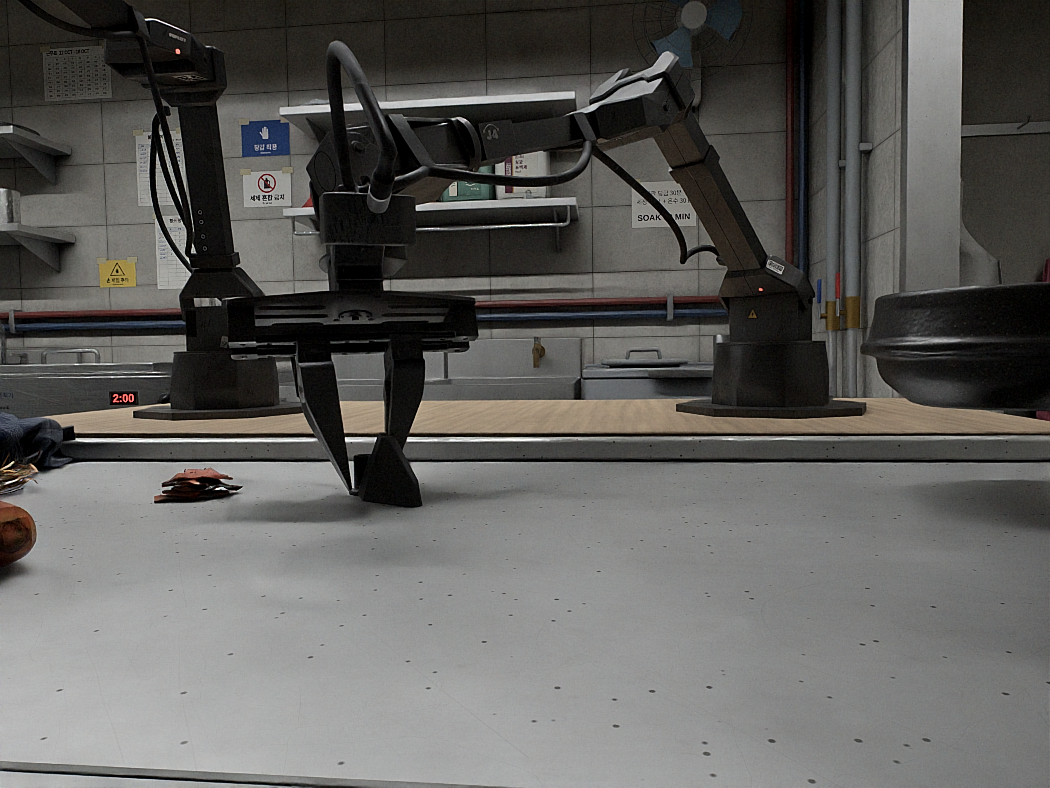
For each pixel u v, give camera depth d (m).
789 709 0.169
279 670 0.195
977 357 0.369
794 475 0.489
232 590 0.263
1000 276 2.542
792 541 0.319
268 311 0.433
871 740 0.155
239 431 0.703
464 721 0.166
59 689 0.186
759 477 0.483
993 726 0.160
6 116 2.982
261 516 0.387
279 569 0.289
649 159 2.709
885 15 1.917
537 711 0.170
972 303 0.369
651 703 0.173
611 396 2.174
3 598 0.258
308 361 0.423
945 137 1.771
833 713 0.167
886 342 0.406
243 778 0.147
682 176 0.745
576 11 2.710
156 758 0.153
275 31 2.840
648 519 0.366
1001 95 2.565
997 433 0.604
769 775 0.143
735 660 0.197
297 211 2.580
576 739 0.158
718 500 0.410
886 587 0.255
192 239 0.876
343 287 0.424
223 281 0.917
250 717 0.169
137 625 0.230
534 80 2.740
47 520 0.385
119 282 2.963
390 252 0.469
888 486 0.444
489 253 2.793
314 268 2.872
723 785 0.140
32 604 0.251
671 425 0.697
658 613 0.233
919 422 0.690
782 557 0.295
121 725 0.167
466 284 2.809
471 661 0.199
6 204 2.736
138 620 0.234
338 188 0.437
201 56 0.803
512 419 0.790
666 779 0.142
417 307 0.461
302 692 0.182
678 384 2.150
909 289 1.798
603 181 2.732
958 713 0.166
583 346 2.772
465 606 0.243
